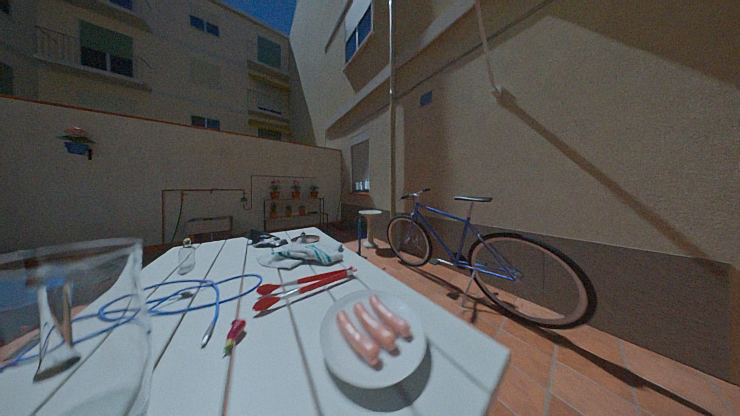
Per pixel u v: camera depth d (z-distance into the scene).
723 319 0.813
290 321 0.332
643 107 0.981
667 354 0.924
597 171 1.114
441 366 0.246
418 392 0.215
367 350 0.245
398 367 0.235
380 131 3.031
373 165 3.216
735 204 0.794
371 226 2.732
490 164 1.619
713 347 0.831
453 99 1.916
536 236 1.352
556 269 1.263
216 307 0.361
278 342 0.286
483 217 1.671
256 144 3.278
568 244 1.214
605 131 1.087
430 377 0.232
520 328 1.122
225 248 0.743
